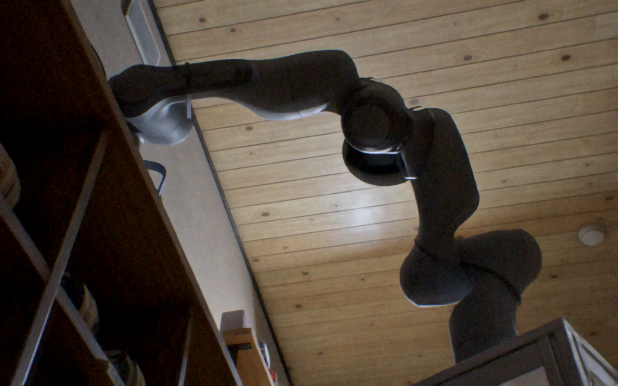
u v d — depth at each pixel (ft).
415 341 12.427
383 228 10.627
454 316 4.006
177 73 4.088
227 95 4.086
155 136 4.353
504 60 8.762
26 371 2.175
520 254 4.152
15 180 2.337
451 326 4.010
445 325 12.138
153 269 3.627
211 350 4.073
